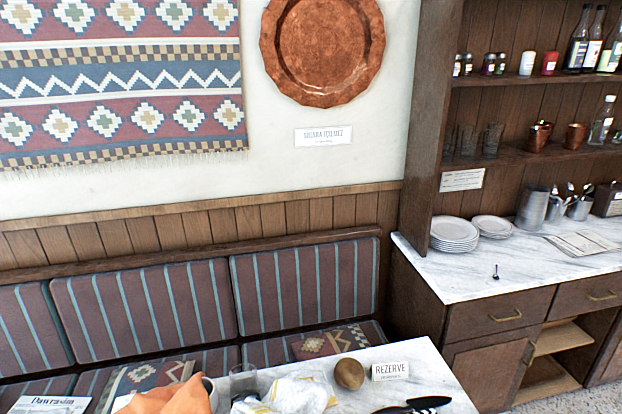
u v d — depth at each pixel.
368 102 1.288
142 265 1.292
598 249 1.376
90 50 1.005
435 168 1.196
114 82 1.057
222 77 1.120
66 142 1.097
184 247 1.371
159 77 1.078
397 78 1.274
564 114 1.484
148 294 1.327
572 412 1.664
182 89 1.106
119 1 0.976
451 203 1.550
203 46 1.070
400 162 1.428
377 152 1.385
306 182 1.371
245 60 1.132
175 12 1.017
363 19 1.144
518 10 1.241
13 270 1.229
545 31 1.300
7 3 0.917
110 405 1.160
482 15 1.220
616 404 1.695
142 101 1.102
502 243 1.449
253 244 1.374
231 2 1.040
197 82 1.106
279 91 1.199
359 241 1.474
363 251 1.481
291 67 1.164
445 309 1.201
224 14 1.050
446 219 1.521
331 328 1.587
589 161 1.634
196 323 1.420
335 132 1.304
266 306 1.468
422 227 1.330
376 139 1.360
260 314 1.475
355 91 1.231
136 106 1.104
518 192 1.614
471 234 1.401
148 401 0.936
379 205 1.496
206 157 1.220
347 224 1.500
